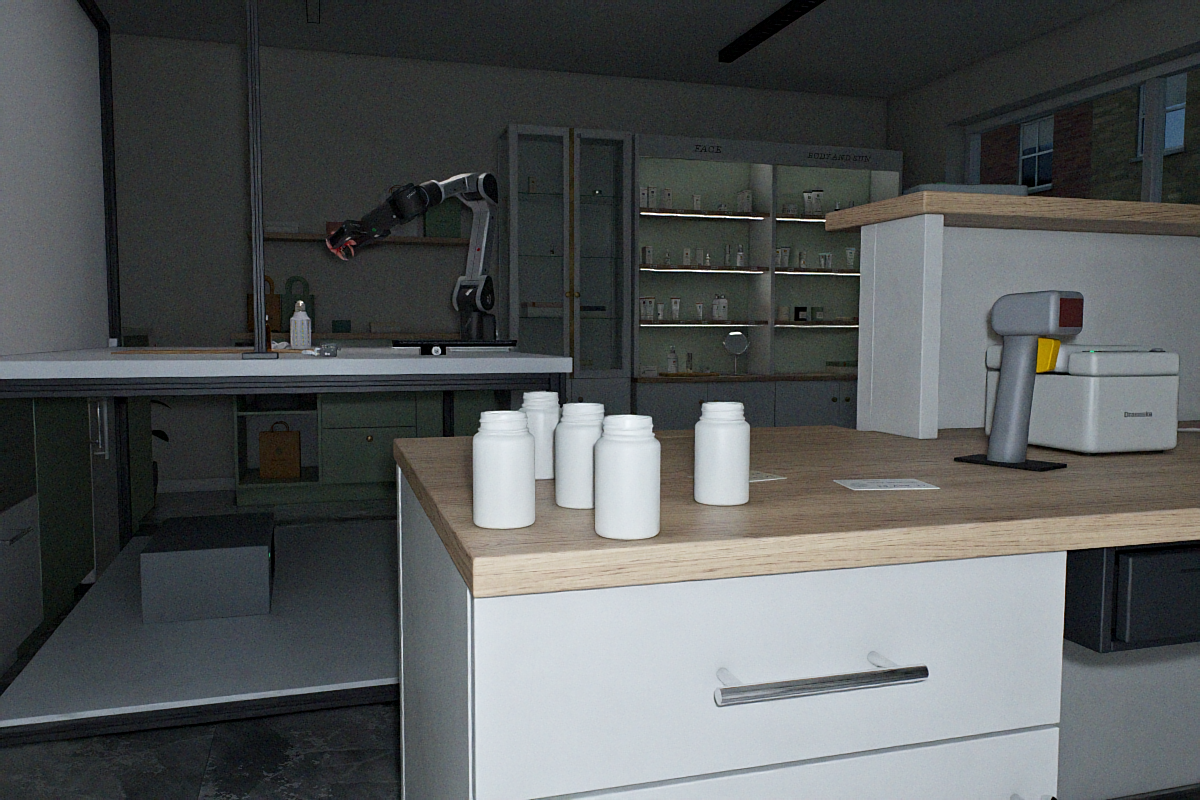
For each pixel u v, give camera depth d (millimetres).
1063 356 1145
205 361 1620
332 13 4567
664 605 672
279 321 5075
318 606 2228
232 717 1686
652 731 677
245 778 1846
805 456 1108
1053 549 745
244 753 1955
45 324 2188
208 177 5062
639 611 667
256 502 4753
